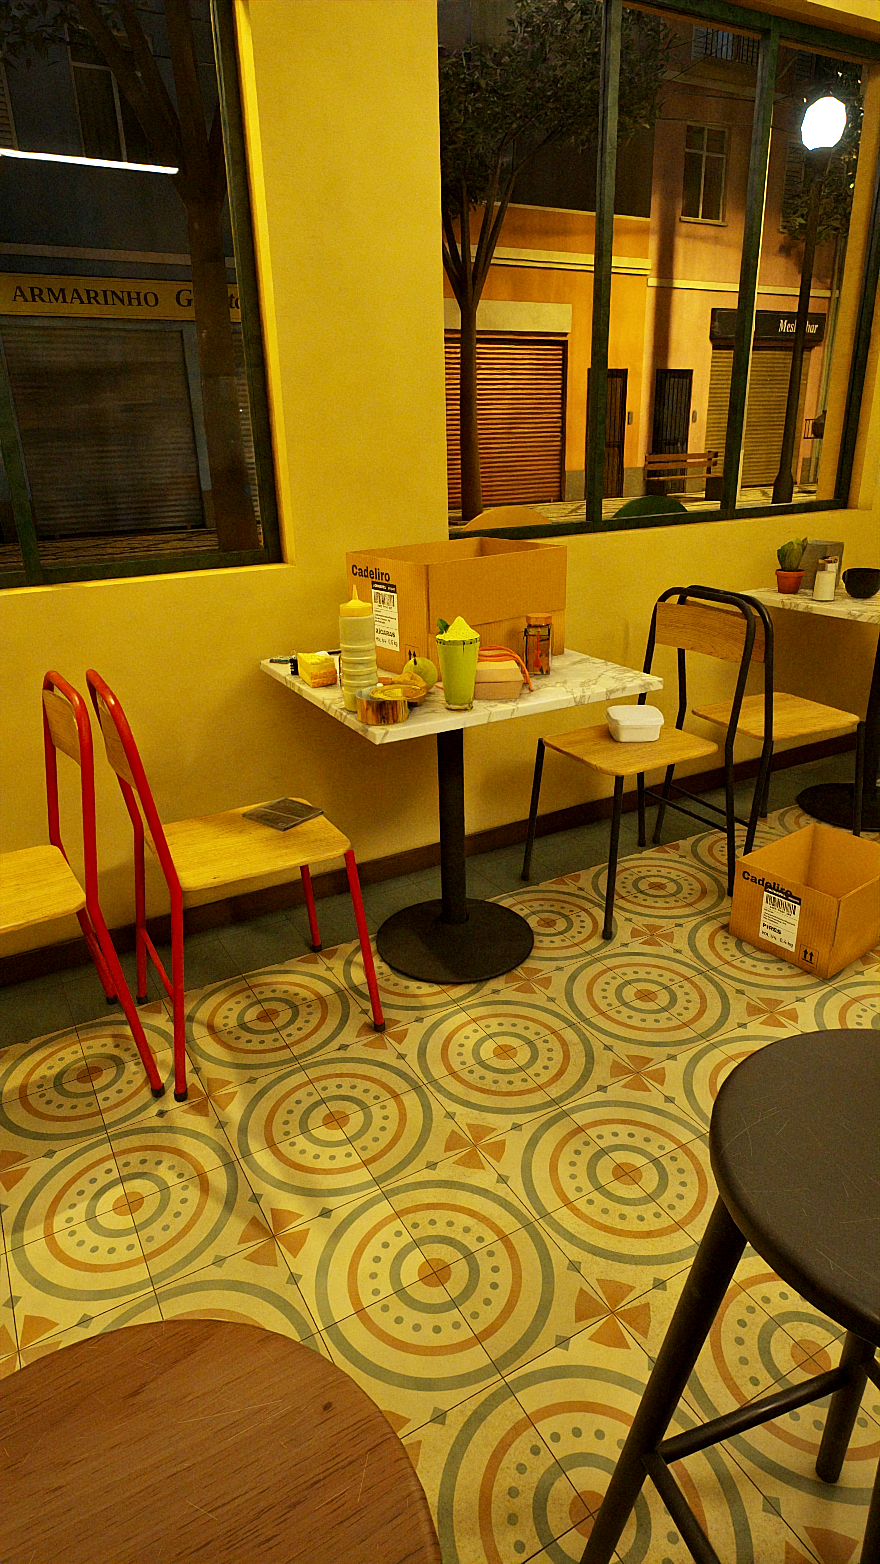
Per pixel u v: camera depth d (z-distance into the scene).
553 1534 1.087
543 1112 1.761
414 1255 1.463
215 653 2.237
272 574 2.246
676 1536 1.082
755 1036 1.962
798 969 2.199
